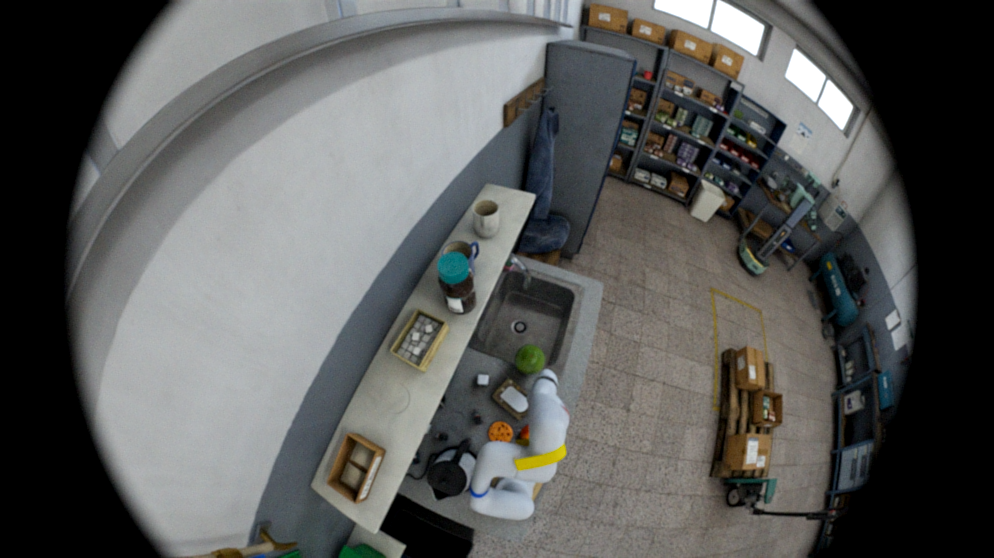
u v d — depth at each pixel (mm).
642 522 1094
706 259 2375
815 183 1023
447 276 493
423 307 642
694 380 1661
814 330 1642
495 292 1157
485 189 901
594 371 1801
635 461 1383
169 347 119
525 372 889
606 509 1209
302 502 349
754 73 1174
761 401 1212
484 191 894
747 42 967
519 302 1320
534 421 472
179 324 134
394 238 522
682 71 1791
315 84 211
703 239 2555
